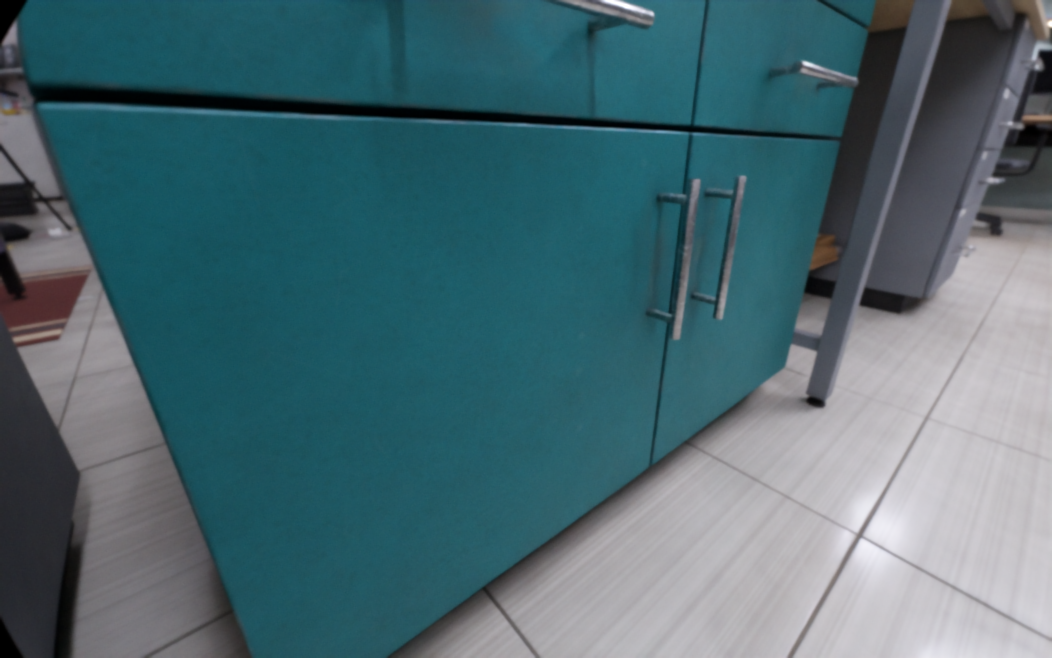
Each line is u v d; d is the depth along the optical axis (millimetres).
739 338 700
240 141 213
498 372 374
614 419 520
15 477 441
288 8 210
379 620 368
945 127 1248
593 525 629
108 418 873
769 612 510
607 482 555
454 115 298
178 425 231
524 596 528
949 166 1262
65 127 175
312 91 226
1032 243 2596
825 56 606
